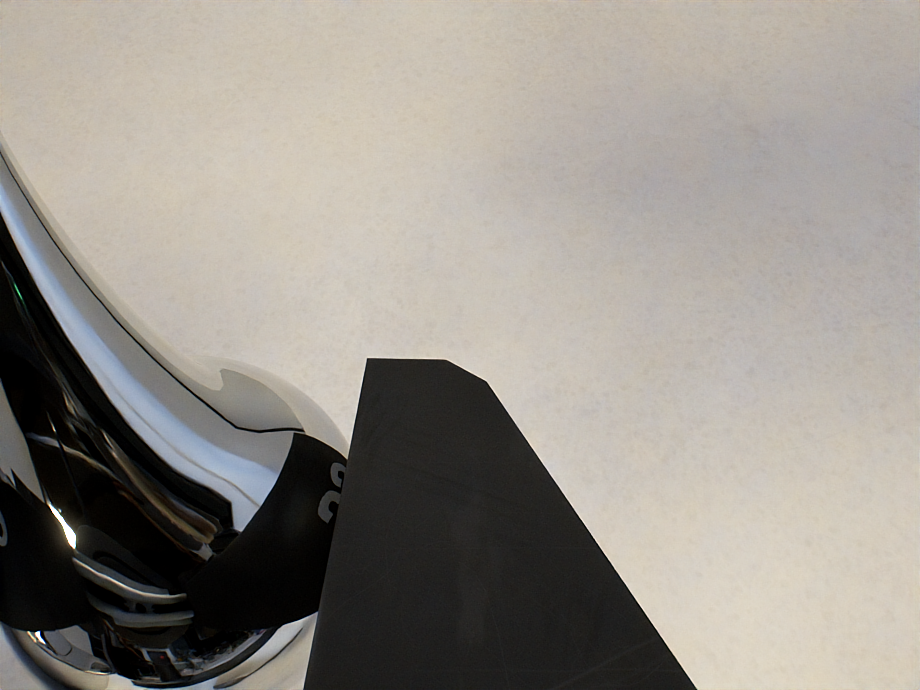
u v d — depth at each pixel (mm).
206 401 90
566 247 310
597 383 278
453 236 315
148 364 87
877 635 230
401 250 313
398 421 89
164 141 351
